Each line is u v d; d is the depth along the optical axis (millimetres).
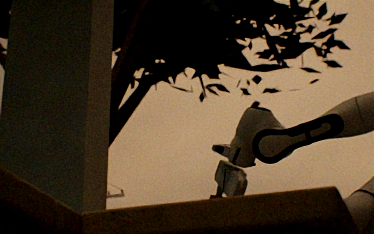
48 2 3363
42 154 3073
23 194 986
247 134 2231
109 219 1116
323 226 1040
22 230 1020
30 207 998
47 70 3224
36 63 3256
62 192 2977
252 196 1060
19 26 3364
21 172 3072
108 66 3359
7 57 3319
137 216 1103
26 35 3332
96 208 3046
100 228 1115
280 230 1058
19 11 3397
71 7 3311
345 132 2123
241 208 1058
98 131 3164
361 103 2120
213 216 1066
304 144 2119
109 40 3410
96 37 3273
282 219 1034
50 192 2994
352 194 1968
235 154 2247
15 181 971
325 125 2108
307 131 2109
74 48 3223
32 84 3221
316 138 2111
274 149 2124
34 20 3350
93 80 3183
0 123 3197
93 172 3064
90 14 3264
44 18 3336
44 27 3317
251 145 2241
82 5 3296
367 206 1902
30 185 1007
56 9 3334
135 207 1111
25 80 3241
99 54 3280
